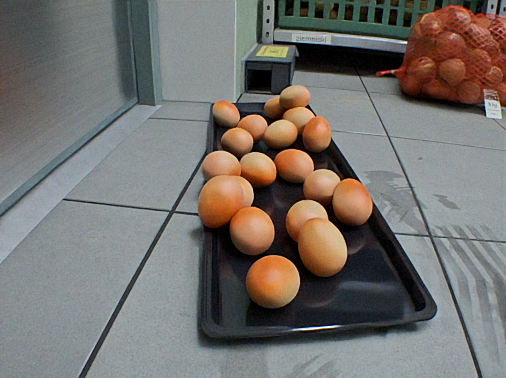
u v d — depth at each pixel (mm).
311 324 285
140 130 668
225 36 728
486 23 754
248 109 749
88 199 465
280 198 471
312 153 587
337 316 310
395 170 559
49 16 447
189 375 264
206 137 644
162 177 519
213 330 277
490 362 268
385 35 1026
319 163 558
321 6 1048
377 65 1257
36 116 457
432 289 344
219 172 442
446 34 778
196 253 385
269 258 305
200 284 347
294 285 298
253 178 466
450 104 895
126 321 304
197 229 421
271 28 1022
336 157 556
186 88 795
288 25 1046
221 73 769
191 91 798
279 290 286
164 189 492
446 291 341
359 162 578
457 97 841
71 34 506
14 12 381
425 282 353
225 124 661
